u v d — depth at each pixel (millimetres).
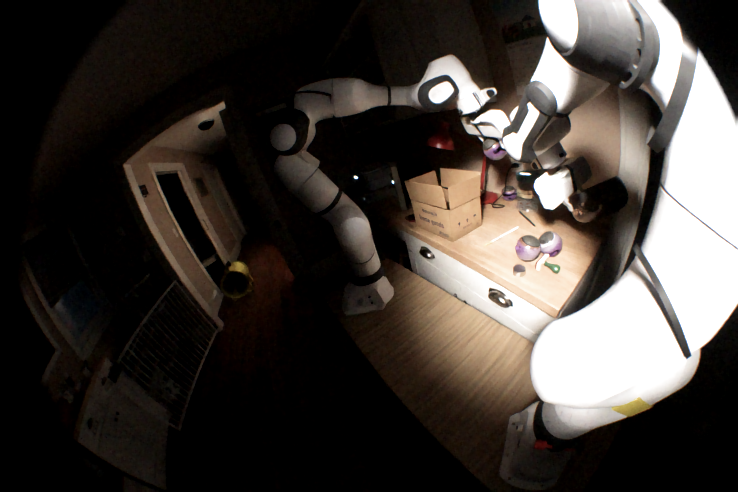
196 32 460
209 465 636
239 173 5860
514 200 929
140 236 1115
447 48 551
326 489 615
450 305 715
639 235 1288
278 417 1000
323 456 778
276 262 2920
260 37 931
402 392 501
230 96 1142
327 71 1423
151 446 483
